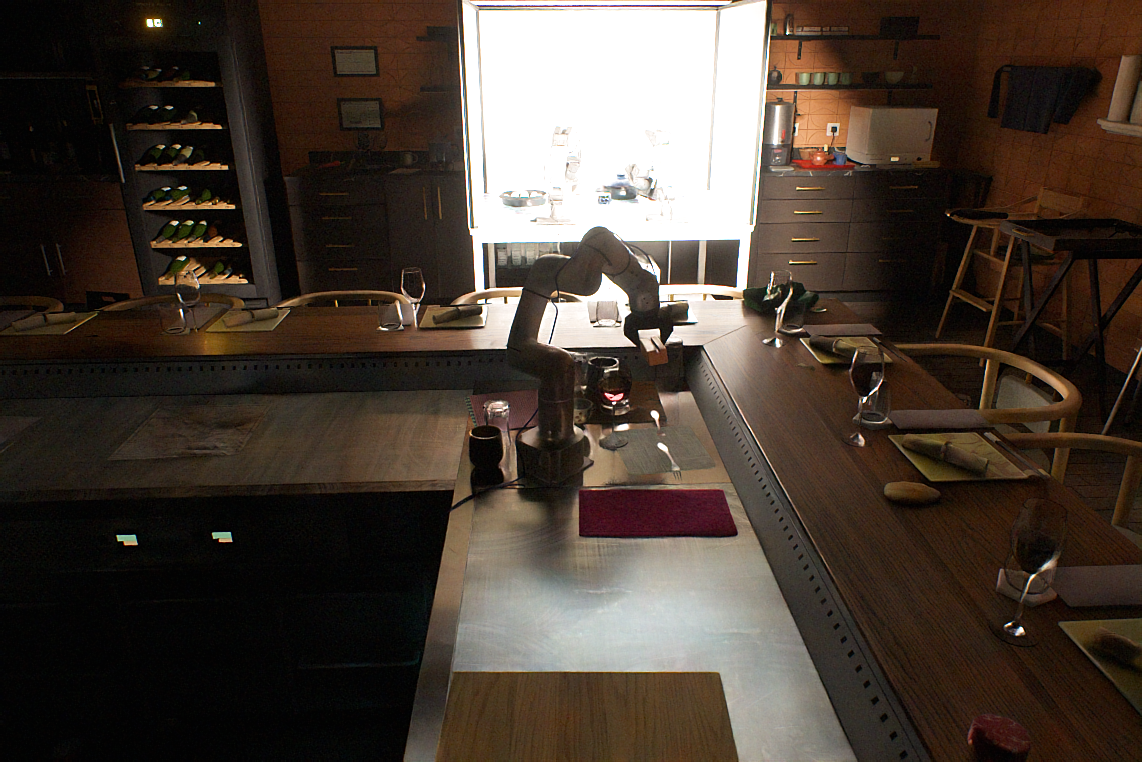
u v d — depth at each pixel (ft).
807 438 5.816
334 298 10.909
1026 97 15.291
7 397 7.332
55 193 16.003
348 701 6.359
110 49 15.035
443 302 17.450
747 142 12.963
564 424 5.733
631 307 6.395
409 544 5.851
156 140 17.232
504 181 15.709
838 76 17.433
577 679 3.450
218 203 16.494
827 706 3.764
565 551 4.937
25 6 16.338
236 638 6.075
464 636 4.222
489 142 15.416
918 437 5.818
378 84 17.328
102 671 6.132
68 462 6.195
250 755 6.415
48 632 5.973
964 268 14.962
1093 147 13.957
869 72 17.172
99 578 5.785
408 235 16.630
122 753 6.438
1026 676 3.802
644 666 4.012
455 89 16.703
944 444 5.647
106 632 5.998
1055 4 14.880
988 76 17.139
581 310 9.189
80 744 5.907
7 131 17.271
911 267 17.416
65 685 6.166
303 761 6.359
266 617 6.016
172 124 15.851
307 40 16.933
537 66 14.940
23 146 17.008
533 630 4.264
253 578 5.848
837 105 17.952
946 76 17.827
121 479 5.945
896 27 16.808
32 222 16.195
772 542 4.903
